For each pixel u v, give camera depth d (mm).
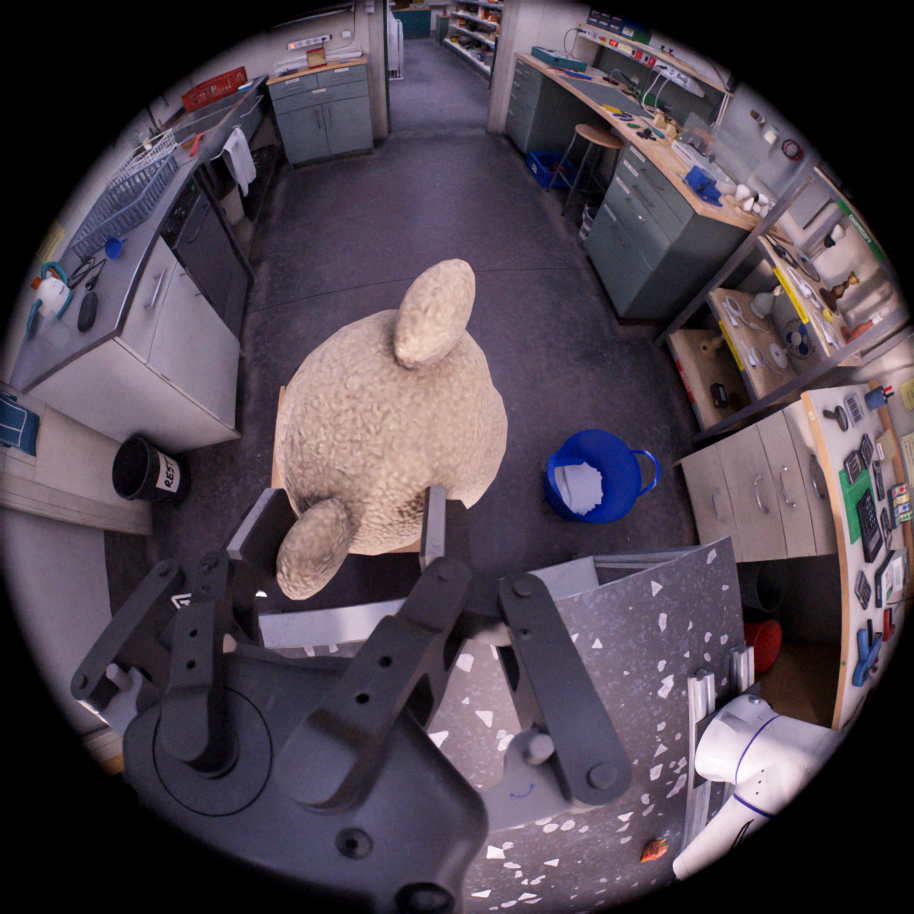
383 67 1456
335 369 119
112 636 57
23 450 481
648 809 420
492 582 91
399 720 56
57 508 685
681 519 1477
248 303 1625
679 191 913
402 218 1844
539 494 1463
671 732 476
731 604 549
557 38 1253
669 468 1538
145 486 1036
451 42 3380
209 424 1230
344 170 1994
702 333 1616
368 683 57
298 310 1624
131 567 1111
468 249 1795
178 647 56
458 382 127
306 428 119
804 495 776
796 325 1102
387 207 1871
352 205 1868
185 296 946
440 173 2013
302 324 1602
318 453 119
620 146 1394
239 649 66
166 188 729
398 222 1832
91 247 659
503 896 342
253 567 99
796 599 1251
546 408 1566
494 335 1647
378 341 123
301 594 113
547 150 2000
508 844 399
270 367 1532
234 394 1360
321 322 1610
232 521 1338
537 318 1694
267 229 1790
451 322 109
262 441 1438
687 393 1548
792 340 1021
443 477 125
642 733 476
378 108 1838
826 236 670
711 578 561
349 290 1670
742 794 257
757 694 453
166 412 1035
